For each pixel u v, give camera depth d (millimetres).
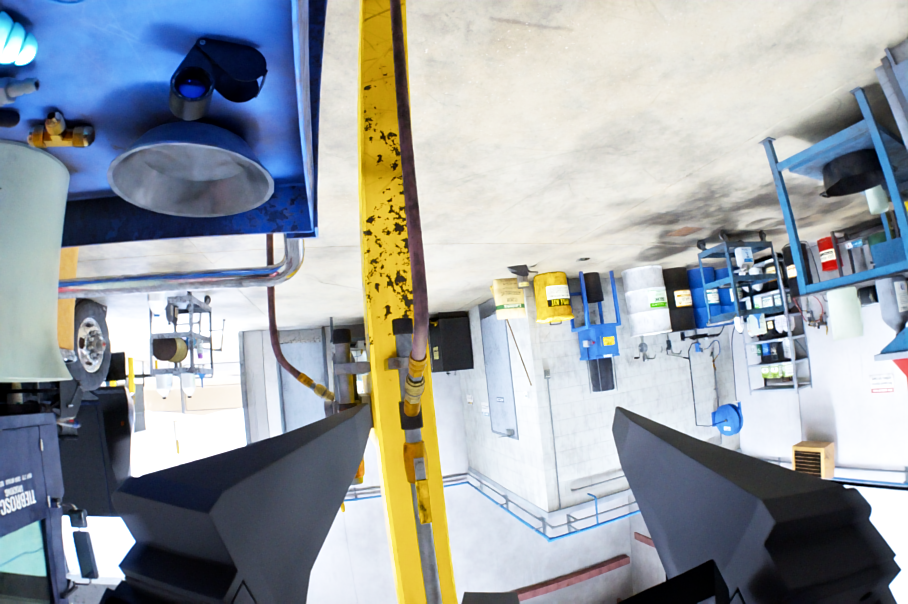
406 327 661
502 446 6532
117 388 4336
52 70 185
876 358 1522
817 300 5029
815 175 2005
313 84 469
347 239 3152
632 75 1505
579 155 2190
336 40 1182
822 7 1019
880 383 4101
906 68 1072
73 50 178
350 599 7081
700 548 84
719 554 77
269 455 90
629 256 4738
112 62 203
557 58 1395
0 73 163
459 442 8339
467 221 3082
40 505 2305
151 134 256
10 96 170
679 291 5646
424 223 3021
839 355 4705
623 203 2985
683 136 2013
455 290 5724
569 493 5252
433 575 606
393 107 784
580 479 5334
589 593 8609
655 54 1372
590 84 1562
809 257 5113
